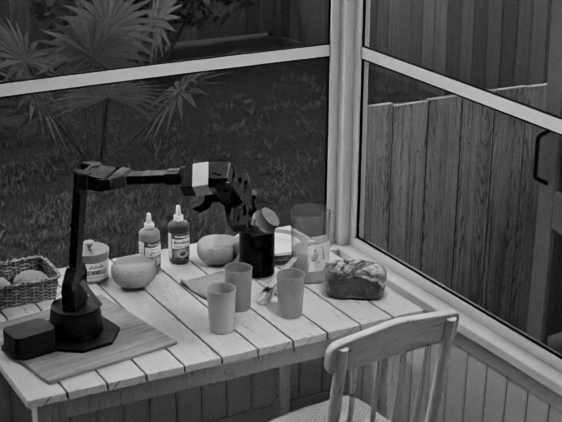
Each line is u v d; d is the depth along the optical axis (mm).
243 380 4100
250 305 3337
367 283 3366
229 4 10449
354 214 4055
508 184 4471
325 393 4278
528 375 3298
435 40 8679
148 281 3428
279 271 3286
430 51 8753
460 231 4428
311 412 3272
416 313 3331
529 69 7841
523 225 4568
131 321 3237
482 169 4390
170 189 6579
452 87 3492
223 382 4064
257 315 3301
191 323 3251
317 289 3463
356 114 3946
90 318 3096
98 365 3000
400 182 4231
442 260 4429
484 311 3531
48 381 2922
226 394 4084
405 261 4348
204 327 3229
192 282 3493
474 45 8299
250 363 3179
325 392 4277
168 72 3660
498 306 4633
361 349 2813
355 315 3303
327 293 3438
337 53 3910
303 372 4211
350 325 3245
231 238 3626
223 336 3180
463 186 4371
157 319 3273
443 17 8552
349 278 3365
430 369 3772
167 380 3074
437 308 3638
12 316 3280
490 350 3432
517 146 4437
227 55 3737
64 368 2983
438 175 4302
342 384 2811
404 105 4142
